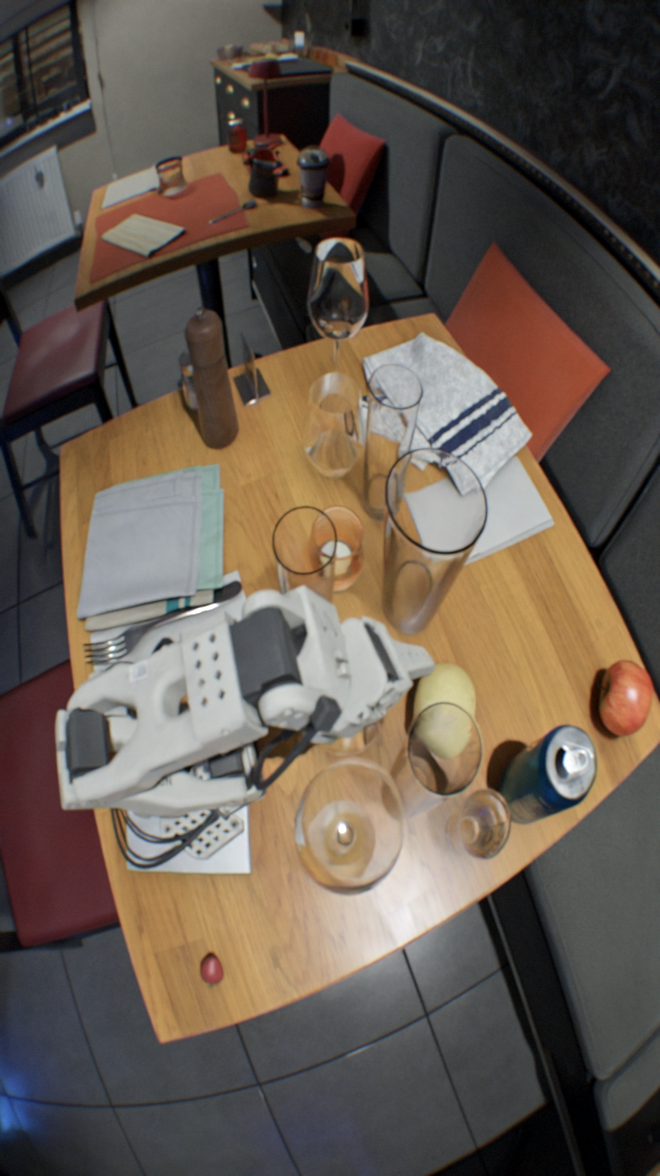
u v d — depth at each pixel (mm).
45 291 2169
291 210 954
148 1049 856
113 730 281
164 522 567
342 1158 751
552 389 774
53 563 1416
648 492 707
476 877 425
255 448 634
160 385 1755
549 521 600
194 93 1944
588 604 553
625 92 481
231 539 574
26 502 1370
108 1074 800
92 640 510
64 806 247
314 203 944
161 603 523
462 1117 797
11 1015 811
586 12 417
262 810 450
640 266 611
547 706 499
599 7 375
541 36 576
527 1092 812
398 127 1043
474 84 867
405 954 1007
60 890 625
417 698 462
